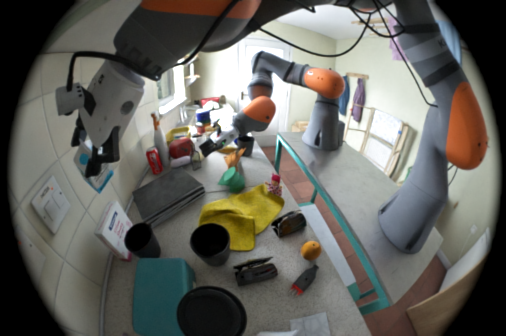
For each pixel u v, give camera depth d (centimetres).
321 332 16.1
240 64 201.6
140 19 6.0
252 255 33.4
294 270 29.8
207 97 219.5
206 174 61.1
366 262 28.2
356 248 33.1
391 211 32.2
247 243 36.0
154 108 73.1
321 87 61.4
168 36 9.0
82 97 7.0
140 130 56.9
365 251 29.3
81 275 11.6
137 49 8.5
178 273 21.6
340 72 223.2
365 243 30.9
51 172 9.9
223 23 10.9
